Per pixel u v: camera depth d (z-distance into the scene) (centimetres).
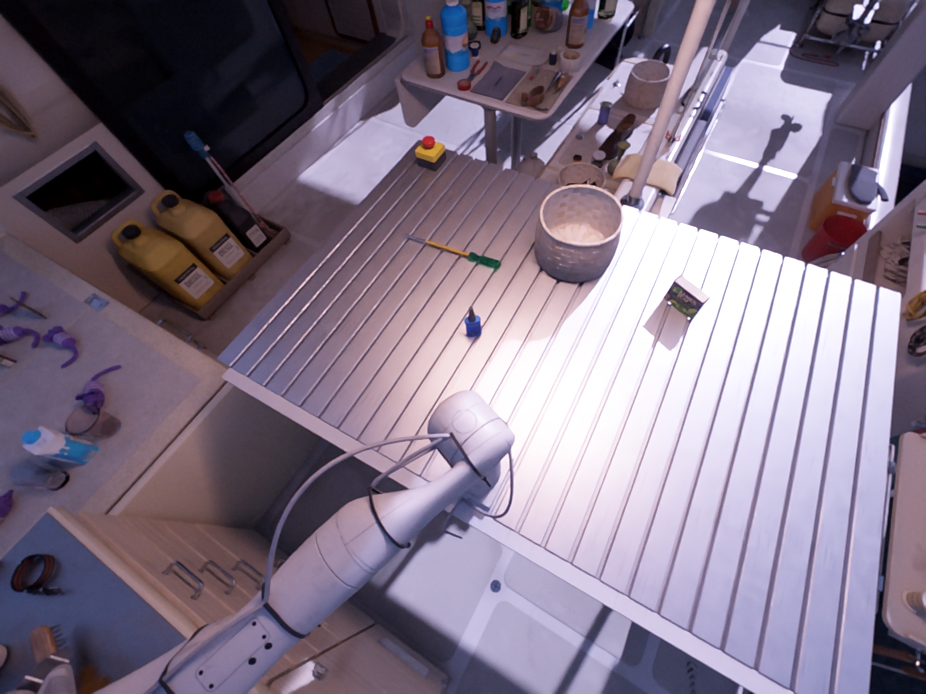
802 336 92.9
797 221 227.7
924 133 332.4
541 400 88.3
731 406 85.8
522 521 78.1
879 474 78.2
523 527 76.5
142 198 196.9
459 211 116.6
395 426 88.2
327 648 102.3
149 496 111.3
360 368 94.0
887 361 89.1
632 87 203.1
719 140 263.0
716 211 233.9
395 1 282.4
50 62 149.2
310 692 80.3
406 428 86.7
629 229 110.6
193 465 120.5
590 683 135.9
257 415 135.9
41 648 70.6
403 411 89.2
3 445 115.4
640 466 80.9
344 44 338.9
